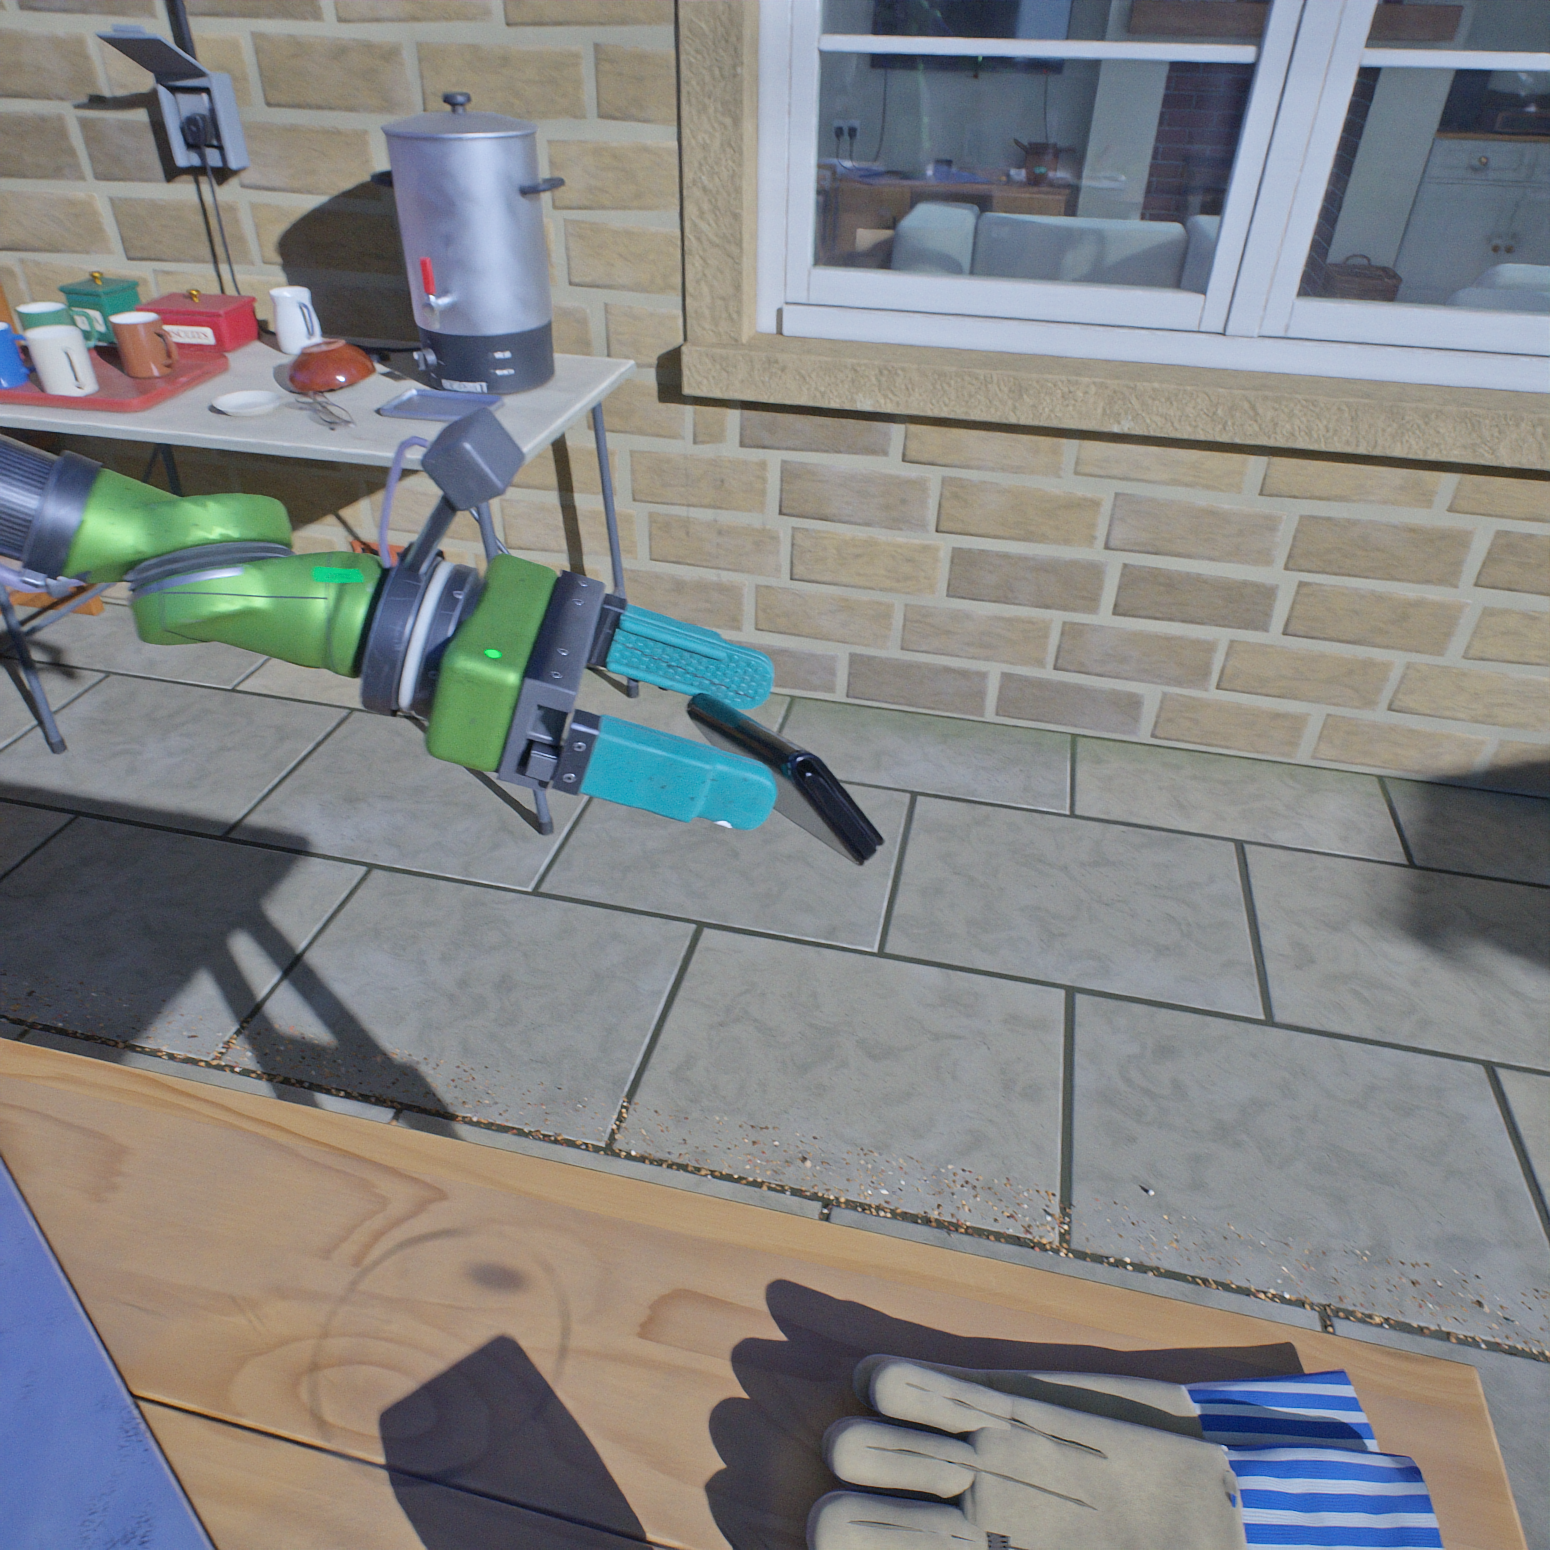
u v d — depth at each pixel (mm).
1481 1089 1605
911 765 2253
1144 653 2215
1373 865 2013
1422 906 1925
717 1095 1577
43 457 386
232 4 1927
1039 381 1924
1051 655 2267
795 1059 1632
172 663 2545
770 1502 479
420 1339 534
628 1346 533
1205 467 1987
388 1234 579
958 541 2175
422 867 1972
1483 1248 1401
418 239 1737
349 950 1803
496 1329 539
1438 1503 482
